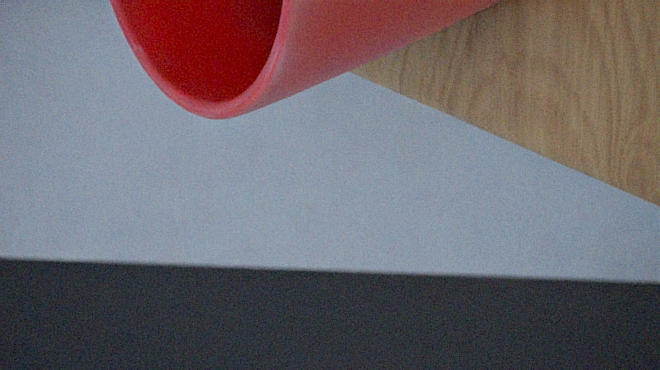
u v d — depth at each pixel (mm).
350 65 496
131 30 528
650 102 496
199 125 698
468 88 561
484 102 556
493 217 797
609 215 837
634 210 846
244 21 537
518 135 546
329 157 737
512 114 546
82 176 676
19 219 666
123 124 679
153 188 695
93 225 685
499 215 799
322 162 736
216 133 704
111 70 670
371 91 740
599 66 510
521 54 537
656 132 496
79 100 666
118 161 683
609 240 842
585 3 510
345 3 468
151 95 682
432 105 580
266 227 730
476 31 553
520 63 538
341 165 742
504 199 798
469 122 566
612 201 836
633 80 500
